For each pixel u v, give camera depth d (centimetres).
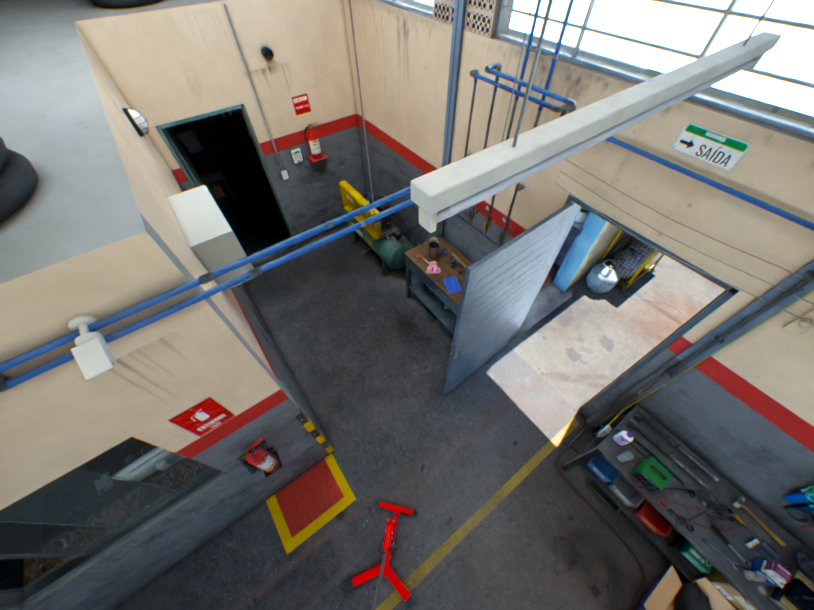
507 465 320.2
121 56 276.8
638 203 200.8
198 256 171.3
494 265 214.3
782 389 185.6
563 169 230.6
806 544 217.3
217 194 554.8
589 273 447.2
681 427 253.6
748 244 167.0
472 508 298.5
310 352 399.3
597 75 185.8
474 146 289.8
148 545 226.1
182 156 365.5
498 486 309.2
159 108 312.9
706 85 81.8
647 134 179.8
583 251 396.8
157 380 137.2
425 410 354.2
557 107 198.8
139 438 153.1
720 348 200.0
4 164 104.7
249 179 634.8
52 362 103.0
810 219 145.2
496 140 266.6
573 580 267.2
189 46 297.7
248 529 290.2
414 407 356.4
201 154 543.2
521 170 53.6
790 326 167.3
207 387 158.4
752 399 201.3
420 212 50.4
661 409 261.0
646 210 199.0
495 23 223.7
